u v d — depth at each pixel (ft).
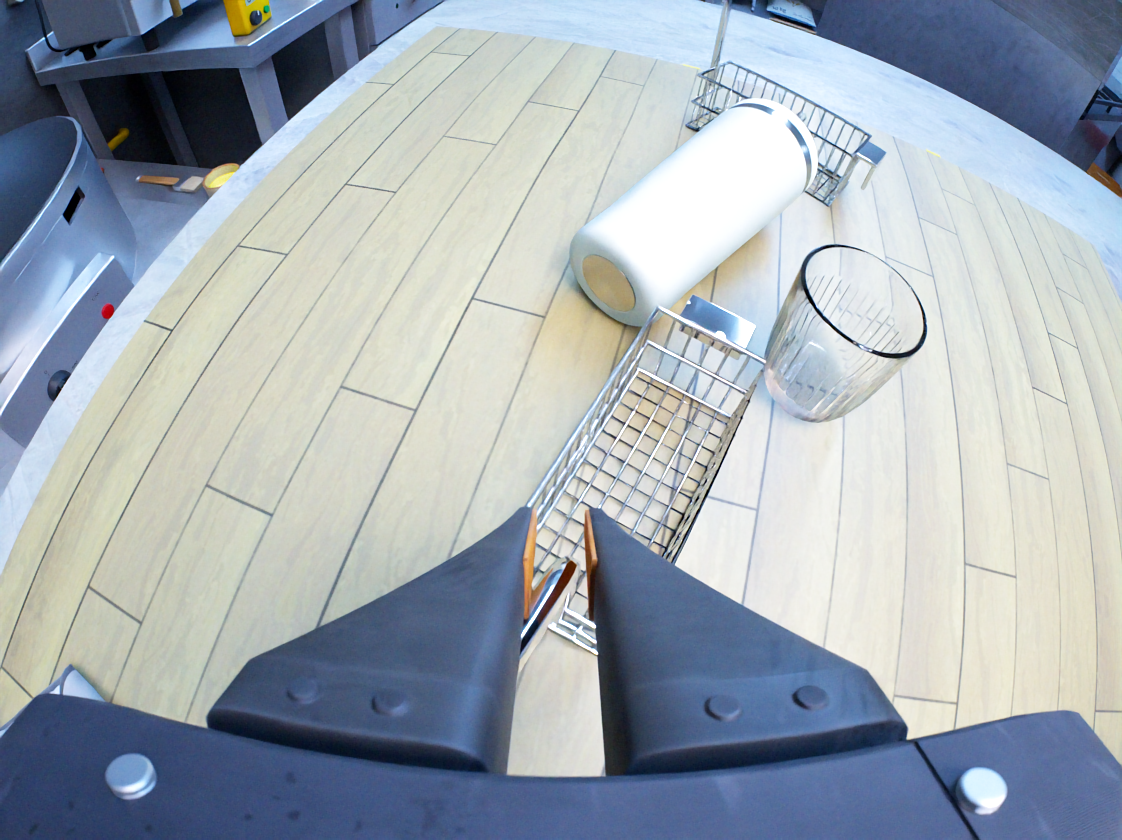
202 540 0.879
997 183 1.789
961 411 1.137
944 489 1.028
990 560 0.946
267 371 1.069
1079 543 0.968
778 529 0.968
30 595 0.763
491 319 1.166
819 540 0.960
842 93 1.967
